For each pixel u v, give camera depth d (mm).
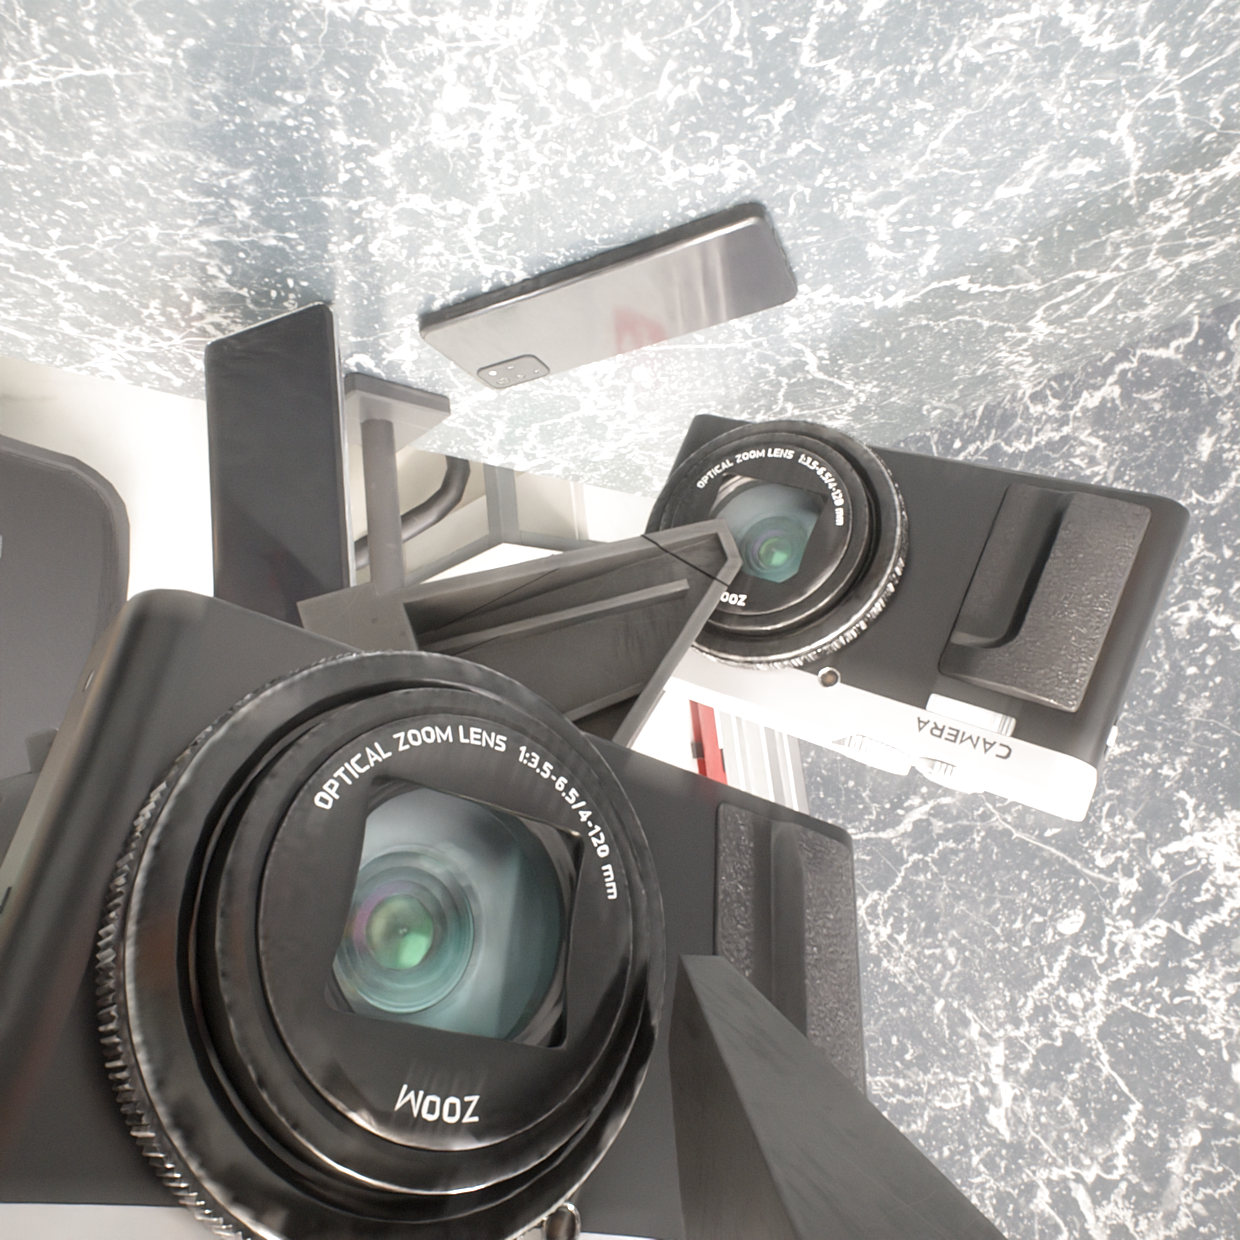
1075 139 412
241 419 468
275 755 100
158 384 522
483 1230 95
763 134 385
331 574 434
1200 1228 550
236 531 459
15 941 92
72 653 1145
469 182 392
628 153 386
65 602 1124
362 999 103
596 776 117
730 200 420
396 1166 89
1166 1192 561
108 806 98
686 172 400
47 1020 89
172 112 348
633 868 115
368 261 435
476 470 1724
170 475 1372
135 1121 86
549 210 414
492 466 1112
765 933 140
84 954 92
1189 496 569
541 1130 98
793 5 330
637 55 341
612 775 124
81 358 492
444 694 109
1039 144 412
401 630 186
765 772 718
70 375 1320
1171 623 570
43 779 110
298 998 88
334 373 452
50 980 90
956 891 651
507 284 462
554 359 515
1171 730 567
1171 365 581
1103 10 351
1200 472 566
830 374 588
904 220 449
